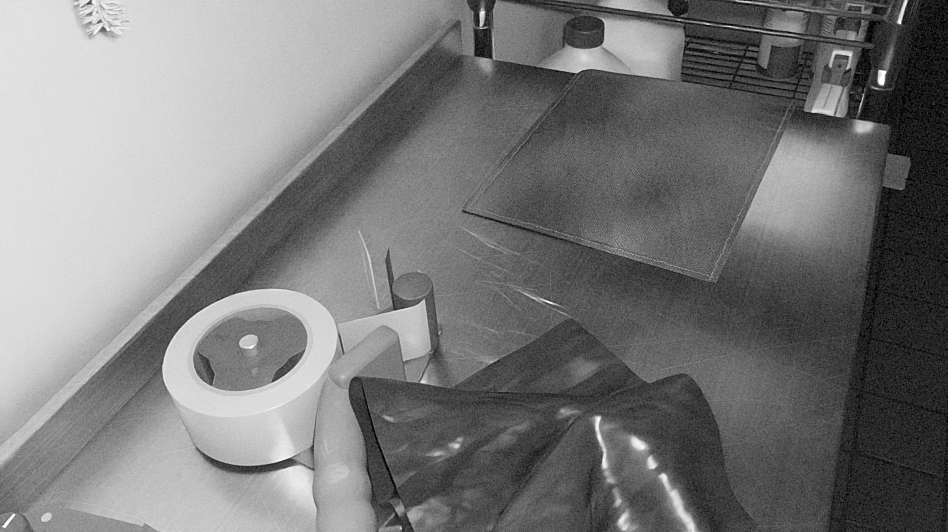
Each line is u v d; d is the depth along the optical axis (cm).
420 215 68.9
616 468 44.3
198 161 59.5
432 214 68.9
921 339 173.9
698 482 44.9
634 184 70.2
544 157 73.9
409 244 66.1
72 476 51.0
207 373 52.6
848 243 63.2
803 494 47.1
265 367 50.0
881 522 142.9
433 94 84.0
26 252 48.0
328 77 72.1
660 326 57.7
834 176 69.7
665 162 72.4
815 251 62.7
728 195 68.3
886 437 156.0
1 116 44.5
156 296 58.9
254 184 66.2
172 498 49.4
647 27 110.9
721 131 75.6
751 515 46.3
